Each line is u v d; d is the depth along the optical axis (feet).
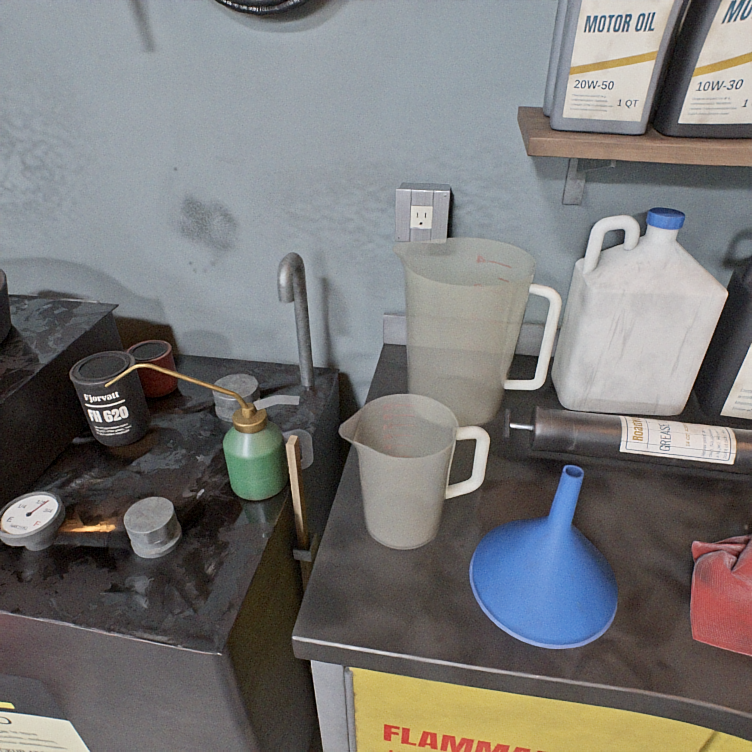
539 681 1.667
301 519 2.740
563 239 2.952
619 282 2.359
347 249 3.205
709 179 2.650
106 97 2.943
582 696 1.676
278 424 3.102
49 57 2.879
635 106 1.911
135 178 3.186
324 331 3.556
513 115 2.654
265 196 3.112
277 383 3.444
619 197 2.779
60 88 2.959
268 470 2.536
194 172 3.105
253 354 3.767
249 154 2.992
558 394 2.817
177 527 2.456
